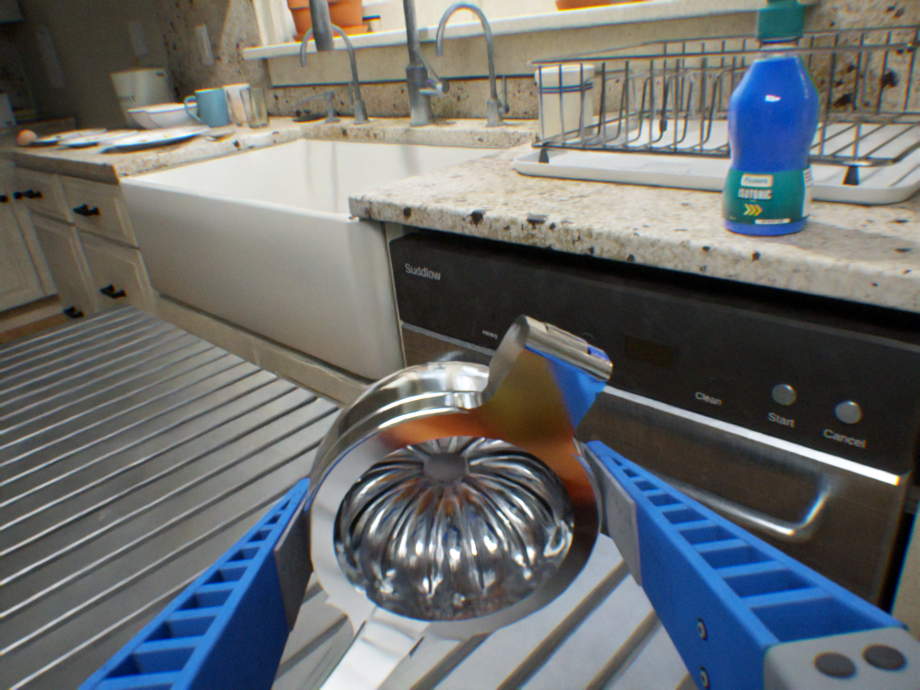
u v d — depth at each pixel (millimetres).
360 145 1560
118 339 961
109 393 799
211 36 2098
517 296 736
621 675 391
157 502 594
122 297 1756
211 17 2058
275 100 1986
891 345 490
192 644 107
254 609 128
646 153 760
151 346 919
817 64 987
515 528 196
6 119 3031
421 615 183
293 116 1956
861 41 833
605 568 468
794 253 519
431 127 1411
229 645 113
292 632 444
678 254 580
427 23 1571
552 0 1327
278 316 1133
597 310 667
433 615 184
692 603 114
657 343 632
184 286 1374
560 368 150
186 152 1515
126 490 613
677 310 604
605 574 463
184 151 1512
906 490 544
